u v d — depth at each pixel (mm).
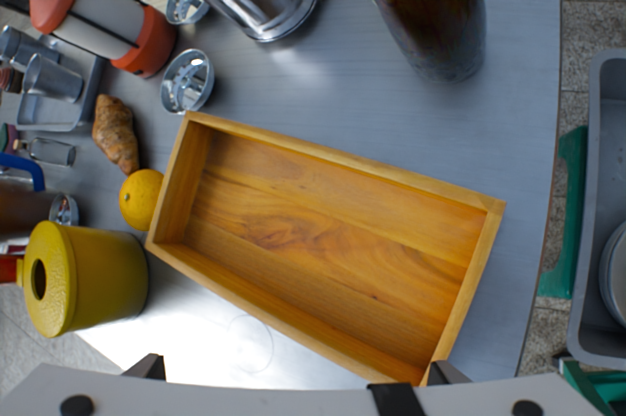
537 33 271
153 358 112
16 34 533
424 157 304
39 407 51
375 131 325
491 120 283
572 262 491
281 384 339
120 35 388
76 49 593
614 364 357
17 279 383
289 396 66
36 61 504
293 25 355
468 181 287
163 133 444
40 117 630
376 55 331
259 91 384
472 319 275
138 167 441
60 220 492
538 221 261
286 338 341
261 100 382
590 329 457
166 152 437
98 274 361
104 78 528
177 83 424
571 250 496
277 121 370
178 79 423
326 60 353
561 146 585
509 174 274
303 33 369
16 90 696
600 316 462
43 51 586
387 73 325
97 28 357
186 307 399
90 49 389
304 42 367
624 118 471
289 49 374
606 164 479
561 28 265
